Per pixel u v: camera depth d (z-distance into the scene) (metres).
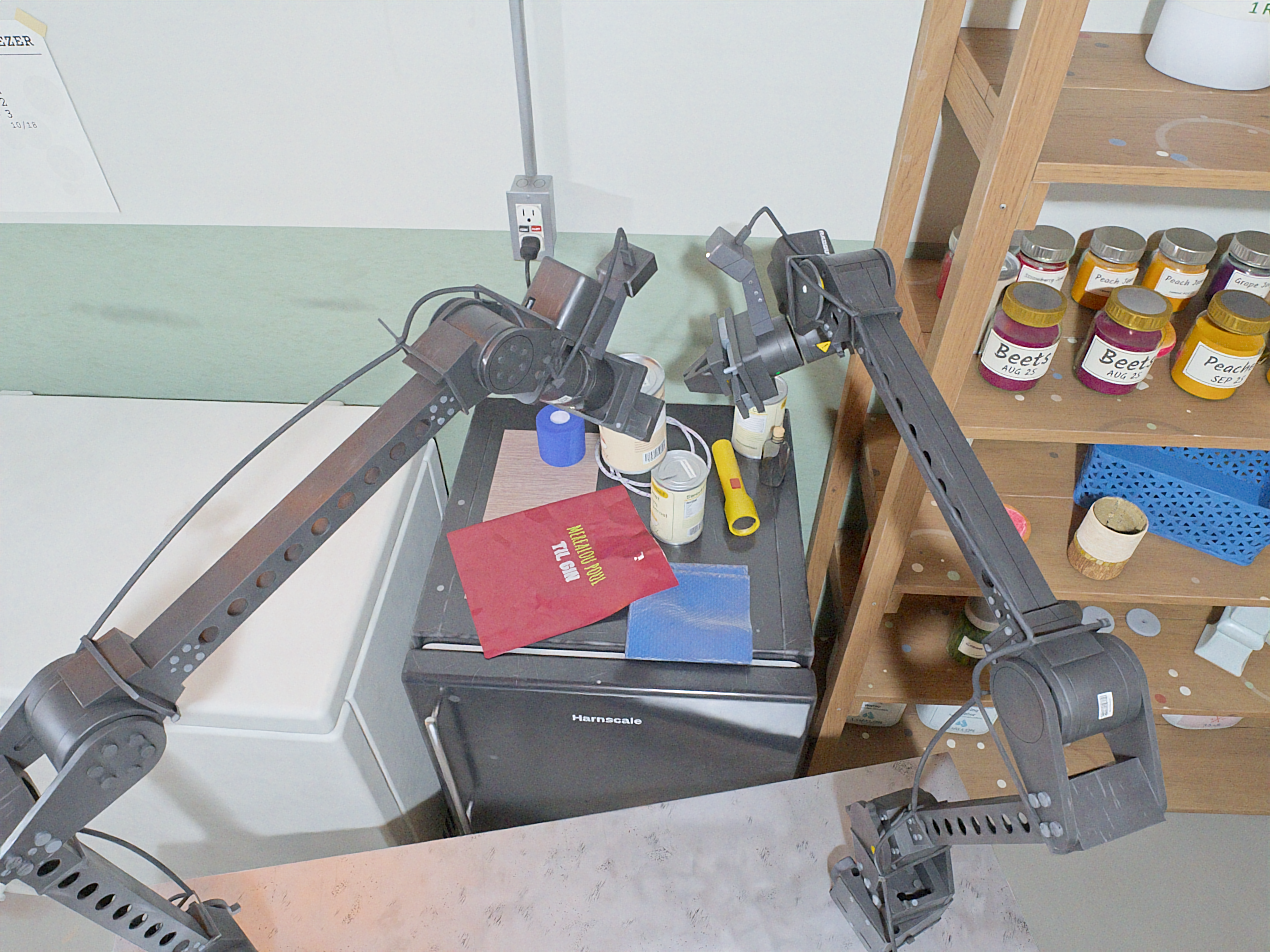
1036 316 0.954
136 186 1.253
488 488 1.284
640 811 1.087
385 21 1.070
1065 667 0.575
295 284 1.361
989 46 0.973
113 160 1.225
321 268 1.337
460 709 1.103
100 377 1.528
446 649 1.096
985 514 0.653
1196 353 0.994
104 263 1.353
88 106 1.169
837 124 1.127
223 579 0.611
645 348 1.408
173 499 1.259
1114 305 0.966
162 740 0.588
